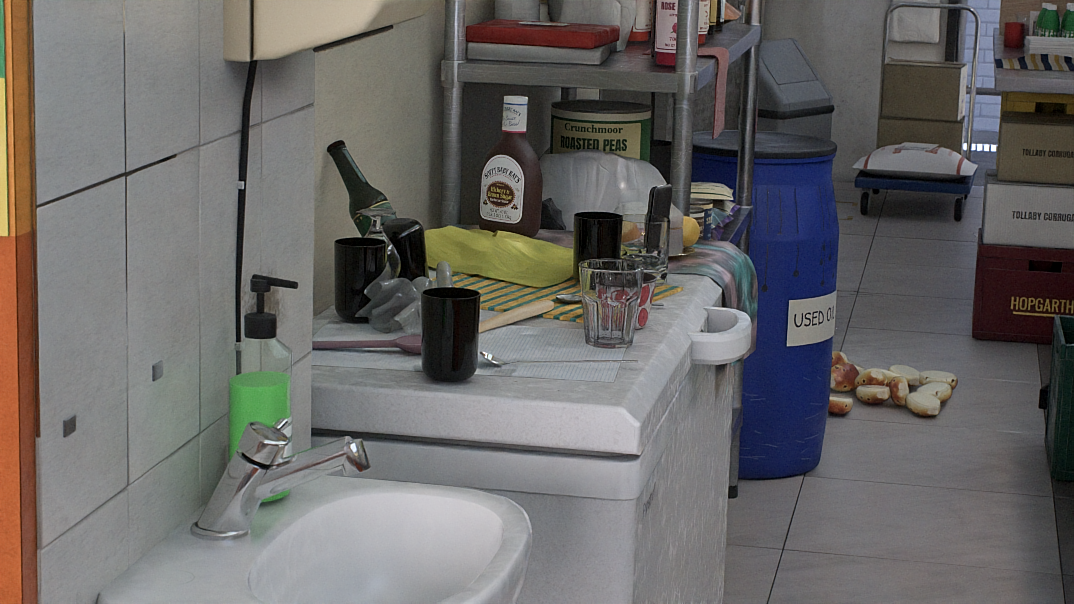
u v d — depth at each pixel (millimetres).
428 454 2723
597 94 5810
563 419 2680
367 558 2399
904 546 4946
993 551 4932
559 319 3141
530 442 2694
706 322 3302
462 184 4311
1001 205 6974
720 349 3135
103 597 2041
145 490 2155
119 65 2015
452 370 2737
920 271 8203
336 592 2369
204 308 2287
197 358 2277
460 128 4010
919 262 8382
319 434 2758
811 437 5456
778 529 5039
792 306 5328
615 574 2709
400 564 2406
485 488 2718
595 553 2709
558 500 2705
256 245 2443
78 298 1957
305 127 2593
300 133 2575
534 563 2727
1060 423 5457
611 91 6800
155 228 2133
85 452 1997
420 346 2875
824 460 5620
